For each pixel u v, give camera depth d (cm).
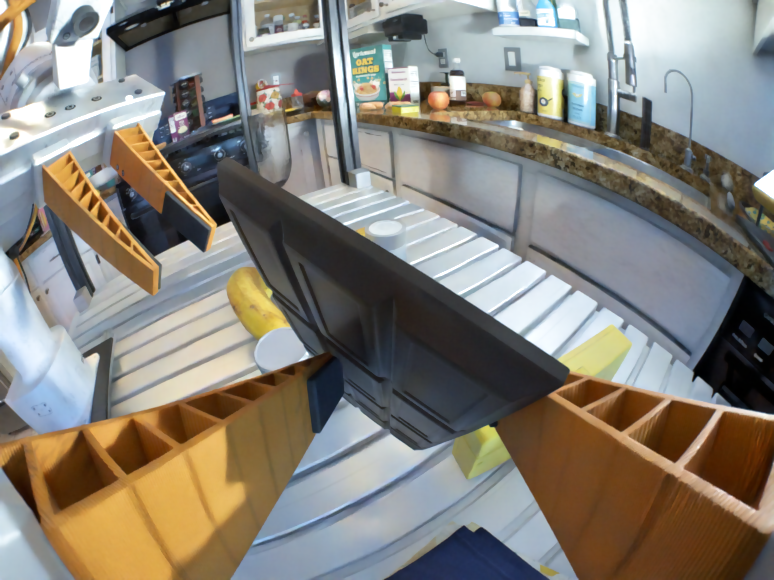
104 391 22.5
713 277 26.2
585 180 46.5
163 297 41.5
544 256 61.0
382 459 21.7
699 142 46.2
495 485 18.7
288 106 176.8
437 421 7.4
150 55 102.4
